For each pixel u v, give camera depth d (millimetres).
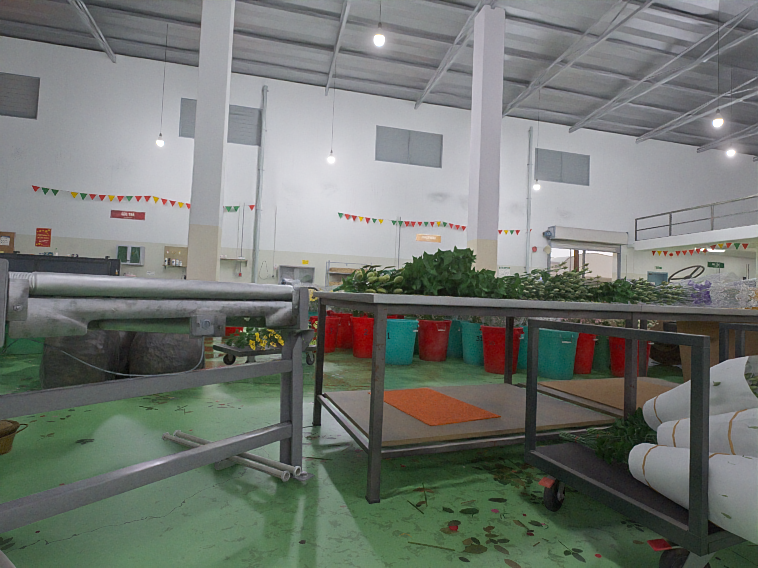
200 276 7479
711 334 3031
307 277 13351
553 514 1529
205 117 7569
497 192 9071
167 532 1317
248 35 11113
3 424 1881
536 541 1353
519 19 10365
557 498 1542
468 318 5577
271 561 1198
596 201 15919
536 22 10480
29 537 1262
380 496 1610
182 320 1481
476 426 1886
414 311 1640
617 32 10835
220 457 1438
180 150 12426
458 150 14595
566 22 10517
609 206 16056
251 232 12853
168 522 1373
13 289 959
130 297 1242
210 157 7572
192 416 2500
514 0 9824
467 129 14699
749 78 12635
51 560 1163
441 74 11932
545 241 15339
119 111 12060
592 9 10081
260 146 13004
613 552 1310
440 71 12141
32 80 11643
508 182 15034
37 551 1199
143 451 1947
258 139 13065
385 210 13902
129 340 3387
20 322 970
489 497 1639
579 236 15181
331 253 13431
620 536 1402
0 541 1232
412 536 1351
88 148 11845
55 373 2734
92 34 11309
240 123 12904
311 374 3912
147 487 1603
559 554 1288
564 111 14710
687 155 17039
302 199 13253
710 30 10663
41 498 1044
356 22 10597
